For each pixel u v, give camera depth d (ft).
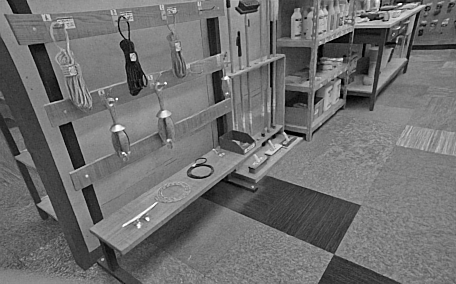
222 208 6.747
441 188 6.848
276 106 9.390
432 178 7.203
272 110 9.542
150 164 6.130
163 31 5.674
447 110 10.718
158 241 5.992
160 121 5.037
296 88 8.941
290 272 5.106
